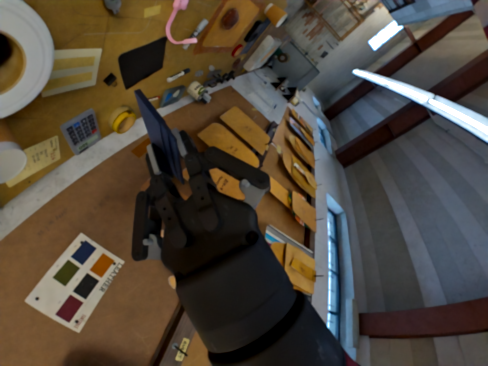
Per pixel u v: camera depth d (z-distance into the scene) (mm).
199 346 382
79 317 253
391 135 2072
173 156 152
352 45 4318
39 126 239
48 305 222
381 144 2190
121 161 521
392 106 2480
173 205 119
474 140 1067
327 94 5585
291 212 1031
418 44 2513
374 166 2073
